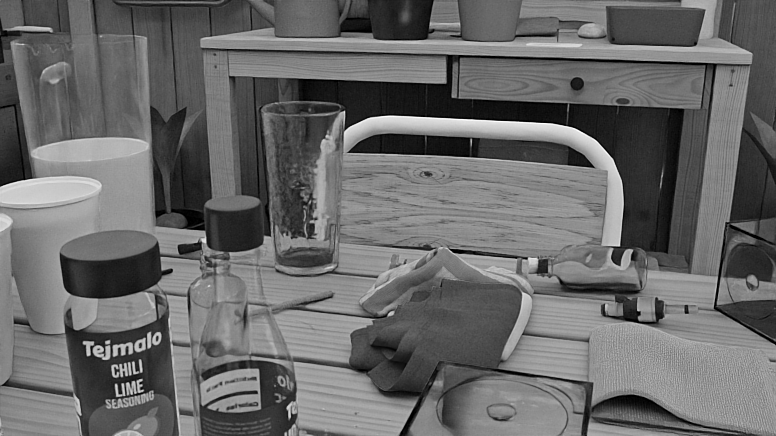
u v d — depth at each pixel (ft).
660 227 7.711
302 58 6.219
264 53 6.288
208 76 6.463
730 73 5.448
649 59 5.528
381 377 1.690
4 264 1.629
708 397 1.626
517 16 6.087
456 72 6.002
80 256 1.215
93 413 1.276
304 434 1.523
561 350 1.874
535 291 2.243
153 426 1.309
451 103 7.883
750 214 7.454
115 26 8.575
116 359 1.244
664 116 7.400
